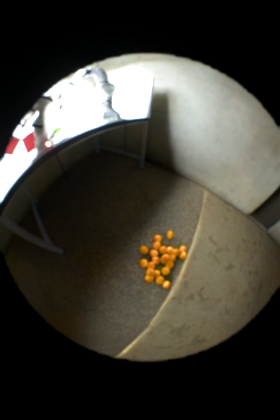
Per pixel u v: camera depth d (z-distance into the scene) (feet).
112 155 6.099
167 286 2.235
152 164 5.717
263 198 2.891
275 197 2.404
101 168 5.183
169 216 3.828
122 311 1.813
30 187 2.777
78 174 4.819
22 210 2.521
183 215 3.911
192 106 2.356
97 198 3.984
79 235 3.007
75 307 1.509
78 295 1.822
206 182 4.747
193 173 4.833
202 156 3.884
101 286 2.199
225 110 1.741
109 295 2.074
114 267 2.620
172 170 5.423
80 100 2.420
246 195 3.609
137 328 1.470
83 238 2.976
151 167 5.520
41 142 0.833
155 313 1.856
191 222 3.760
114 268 2.602
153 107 3.081
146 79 1.607
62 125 2.721
